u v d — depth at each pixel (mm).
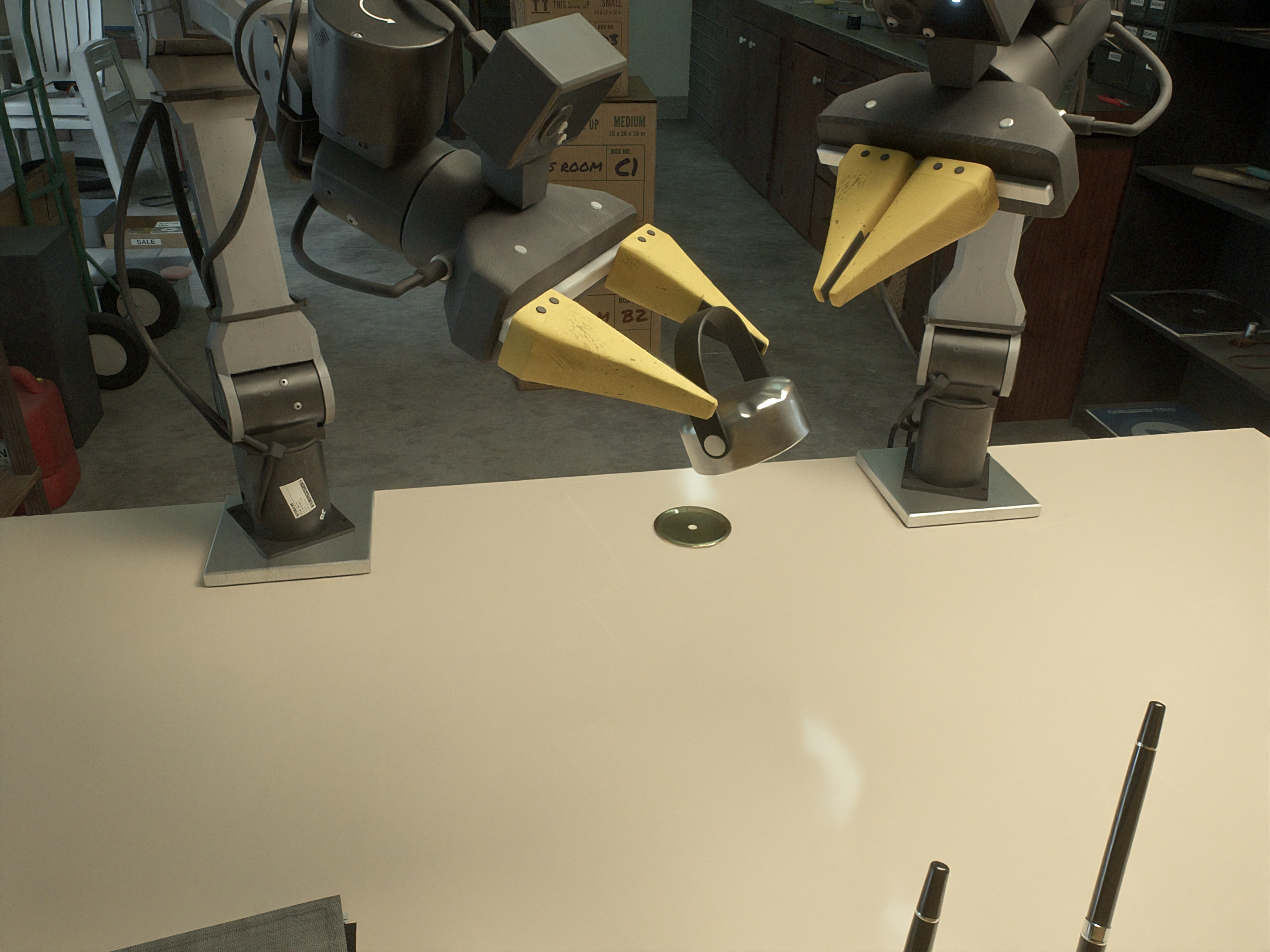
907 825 657
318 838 640
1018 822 661
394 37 438
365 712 737
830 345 3806
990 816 665
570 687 764
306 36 516
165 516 959
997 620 844
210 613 834
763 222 5202
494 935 583
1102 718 746
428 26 449
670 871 623
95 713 733
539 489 1014
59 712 733
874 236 506
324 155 487
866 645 813
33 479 2527
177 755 699
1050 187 487
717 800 672
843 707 751
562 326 437
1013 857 637
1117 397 3223
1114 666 797
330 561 875
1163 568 915
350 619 830
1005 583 890
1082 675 787
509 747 710
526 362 438
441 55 451
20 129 5504
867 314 4092
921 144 523
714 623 834
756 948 579
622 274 521
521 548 923
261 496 865
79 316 3015
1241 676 790
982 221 508
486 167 472
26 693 750
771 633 824
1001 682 778
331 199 497
